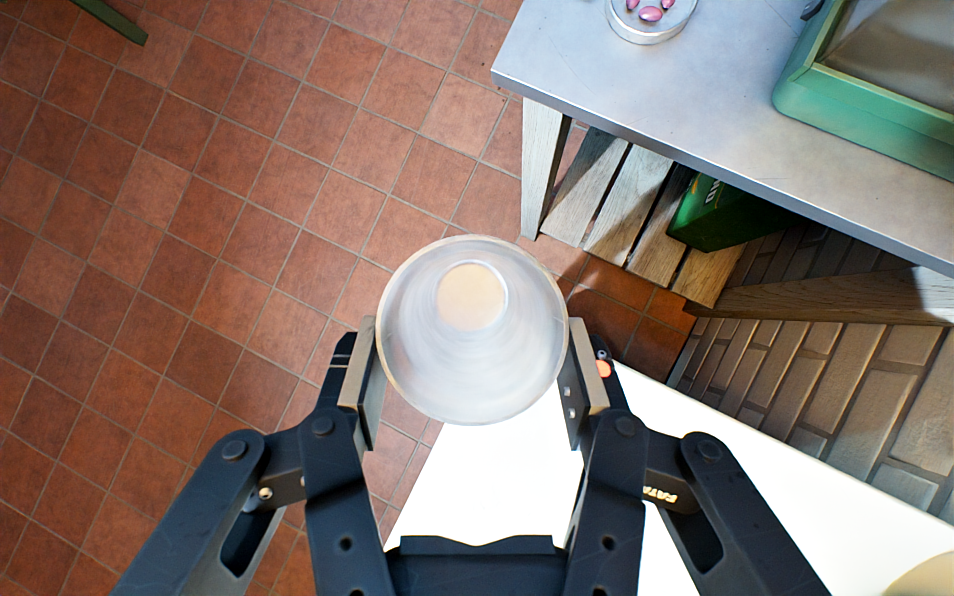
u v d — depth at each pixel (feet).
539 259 3.952
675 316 3.811
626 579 0.239
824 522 1.083
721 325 3.307
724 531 0.281
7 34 4.636
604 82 1.143
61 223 4.495
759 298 2.624
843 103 0.949
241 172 4.297
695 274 3.173
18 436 4.467
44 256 4.503
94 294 4.426
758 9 1.107
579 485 0.363
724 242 2.745
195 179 4.348
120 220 4.423
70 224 4.483
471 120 4.063
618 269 3.875
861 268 2.142
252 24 4.337
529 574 0.256
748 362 2.706
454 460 1.188
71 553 4.356
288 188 4.238
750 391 2.549
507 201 4.001
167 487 4.268
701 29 1.120
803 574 0.258
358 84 4.194
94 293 4.427
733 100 1.106
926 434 1.474
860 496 1.077
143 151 4.419
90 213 4.461
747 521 0.282
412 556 0.263
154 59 4.439
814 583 0.254
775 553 0.267
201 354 4.277
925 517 1.060
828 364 2.064
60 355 4.445
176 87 4.402
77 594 4.338
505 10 4.065
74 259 4.463
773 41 1.100
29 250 4.527
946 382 1.489
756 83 1.101
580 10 1.156
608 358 0.418
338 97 4.218
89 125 4.502
